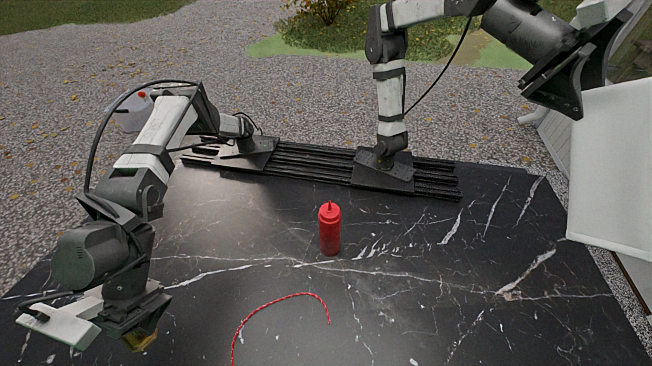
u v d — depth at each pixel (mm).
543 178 833
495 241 677
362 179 808
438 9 443
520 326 534
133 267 384
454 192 771
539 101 389
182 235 724
